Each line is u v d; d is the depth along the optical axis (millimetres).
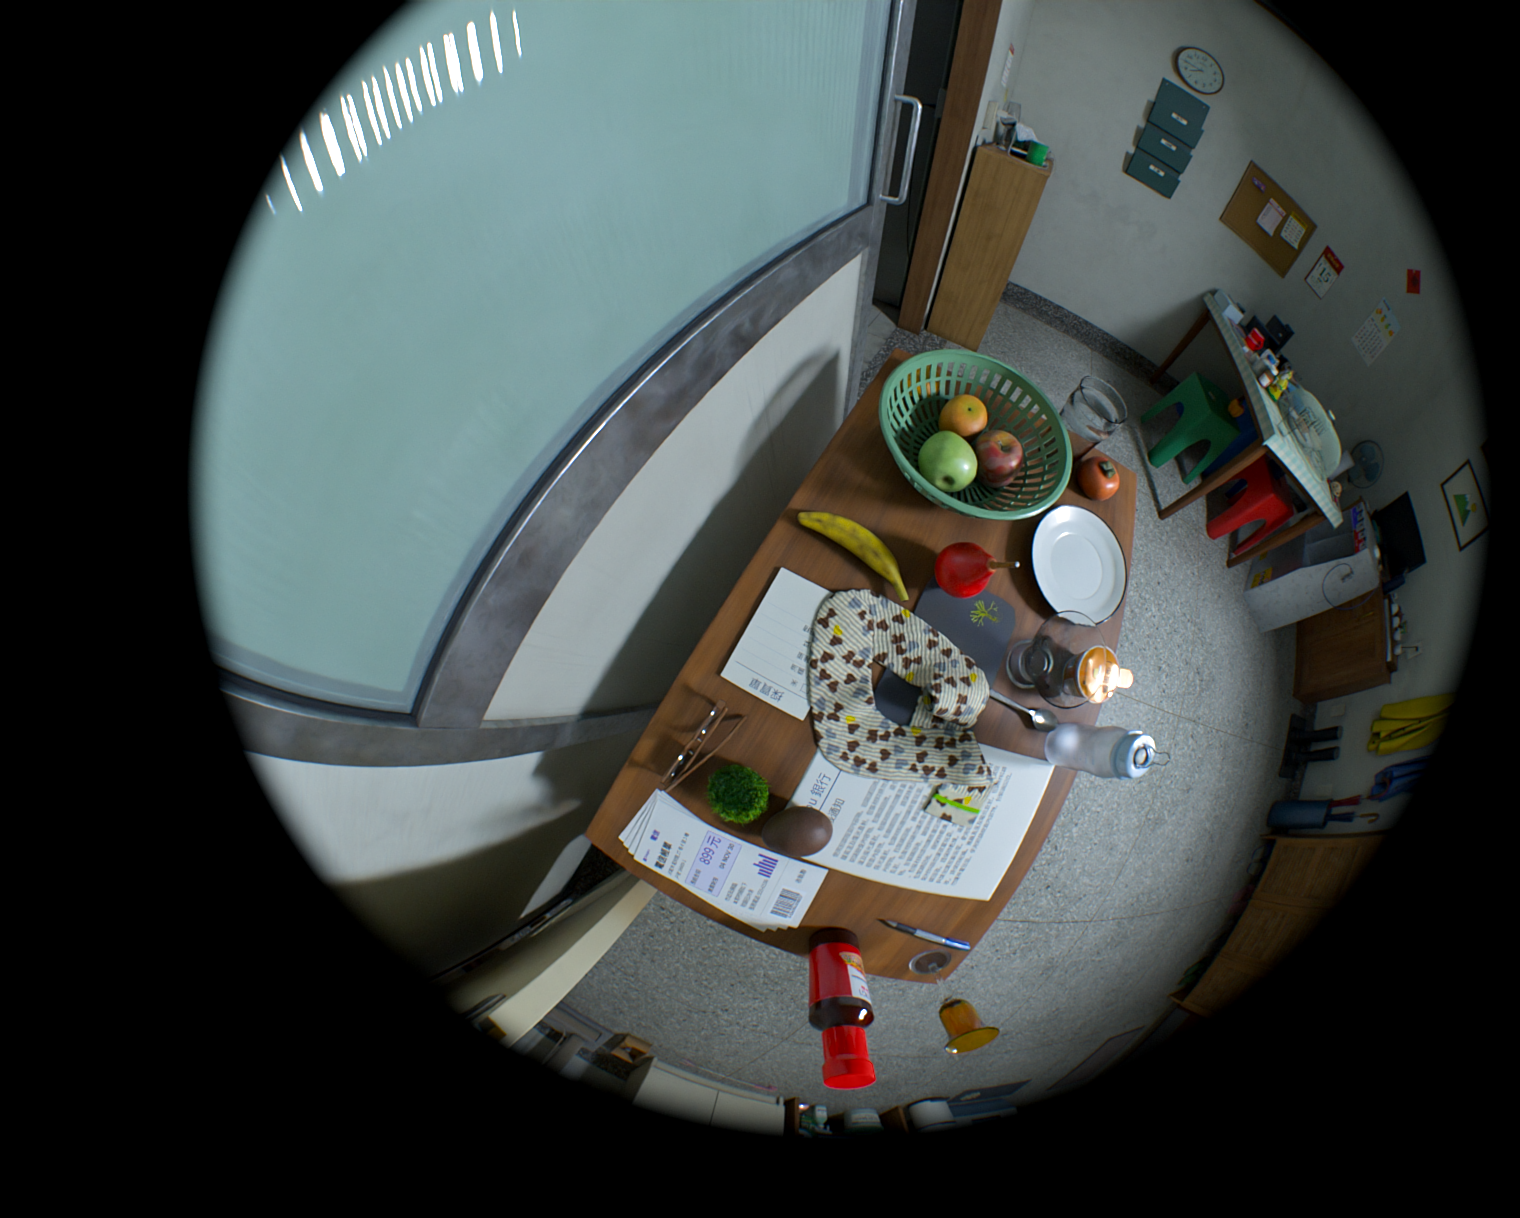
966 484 454
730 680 366
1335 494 583
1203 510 1386
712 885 240
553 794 387
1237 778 688
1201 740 837
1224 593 1165
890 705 366
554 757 380
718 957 472
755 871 257
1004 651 399
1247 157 482
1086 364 1789
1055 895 603
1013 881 250
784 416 634
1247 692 906
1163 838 640
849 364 827
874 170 431
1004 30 493
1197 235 1021
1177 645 1057
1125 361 1877
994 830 291
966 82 673
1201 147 640
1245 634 1055
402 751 94
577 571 305
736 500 610
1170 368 1711
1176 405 1732
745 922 217
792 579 427
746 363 439
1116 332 1794
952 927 218
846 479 499
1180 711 918
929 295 1515
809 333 560
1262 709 840
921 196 1237
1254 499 1036
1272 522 996
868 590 428
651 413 308
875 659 391
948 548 400
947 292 1516
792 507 475
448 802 156
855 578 437
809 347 587
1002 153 917
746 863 262
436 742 133
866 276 616
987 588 439
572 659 335
